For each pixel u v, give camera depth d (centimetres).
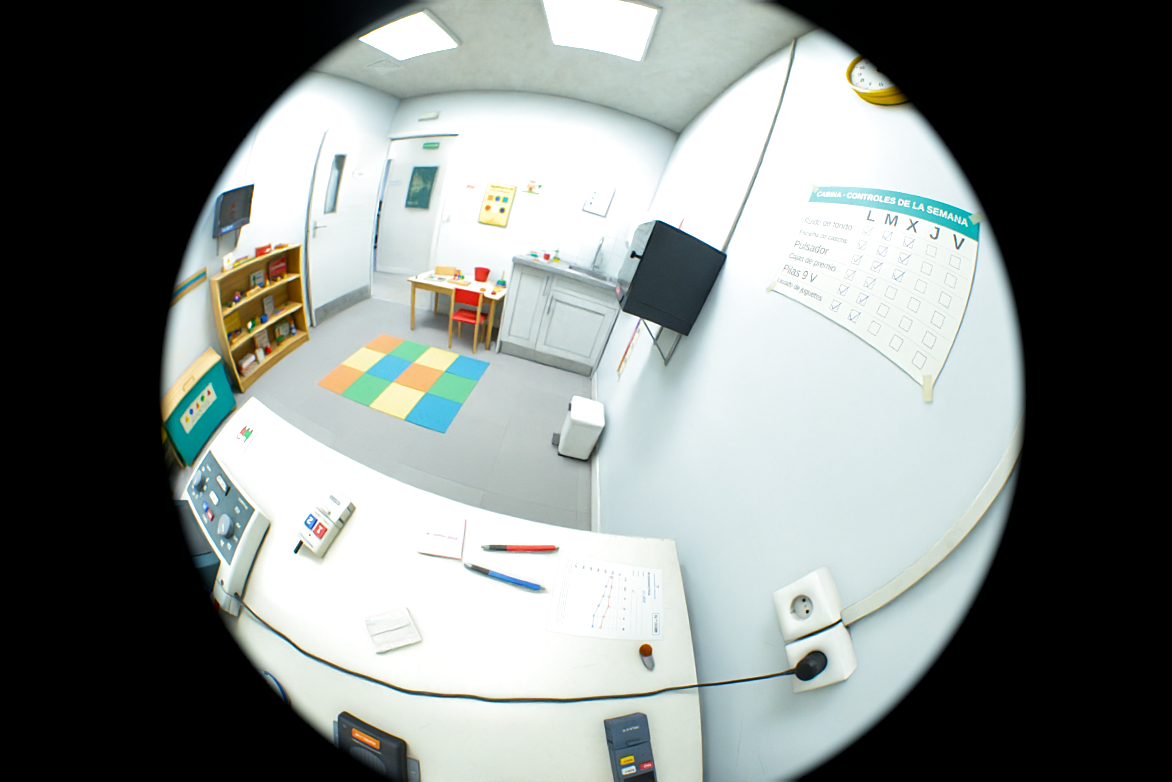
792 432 35.2
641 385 114.4
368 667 11.5
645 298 74.8
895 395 17.4
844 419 25.6
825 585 17.4
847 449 24.0
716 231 74.0
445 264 224.3
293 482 24.7
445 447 128.9
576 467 152.6
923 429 12.4
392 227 277.4
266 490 18.9
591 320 209.1
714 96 76.4
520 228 209.8
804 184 32.7
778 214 43.1
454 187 177.1
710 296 72.4
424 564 29.5
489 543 37.3
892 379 18.1
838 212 25.2
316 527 21.2
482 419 156.7
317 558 19.2
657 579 40.7
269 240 59.7
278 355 101.6
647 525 73.6
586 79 95.4
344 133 62.9
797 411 35.1
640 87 94.1
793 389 36.9
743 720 12.9
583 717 16.9
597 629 30.4
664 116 127.8
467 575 31.3
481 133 145.4
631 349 143.9
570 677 22.6
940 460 8.9
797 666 11.7
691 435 66.4
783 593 22.1
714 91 71.0
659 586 39.5
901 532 11.6
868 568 14.0
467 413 155.7
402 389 147.7
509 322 207.8
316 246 114.7
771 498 35.4
